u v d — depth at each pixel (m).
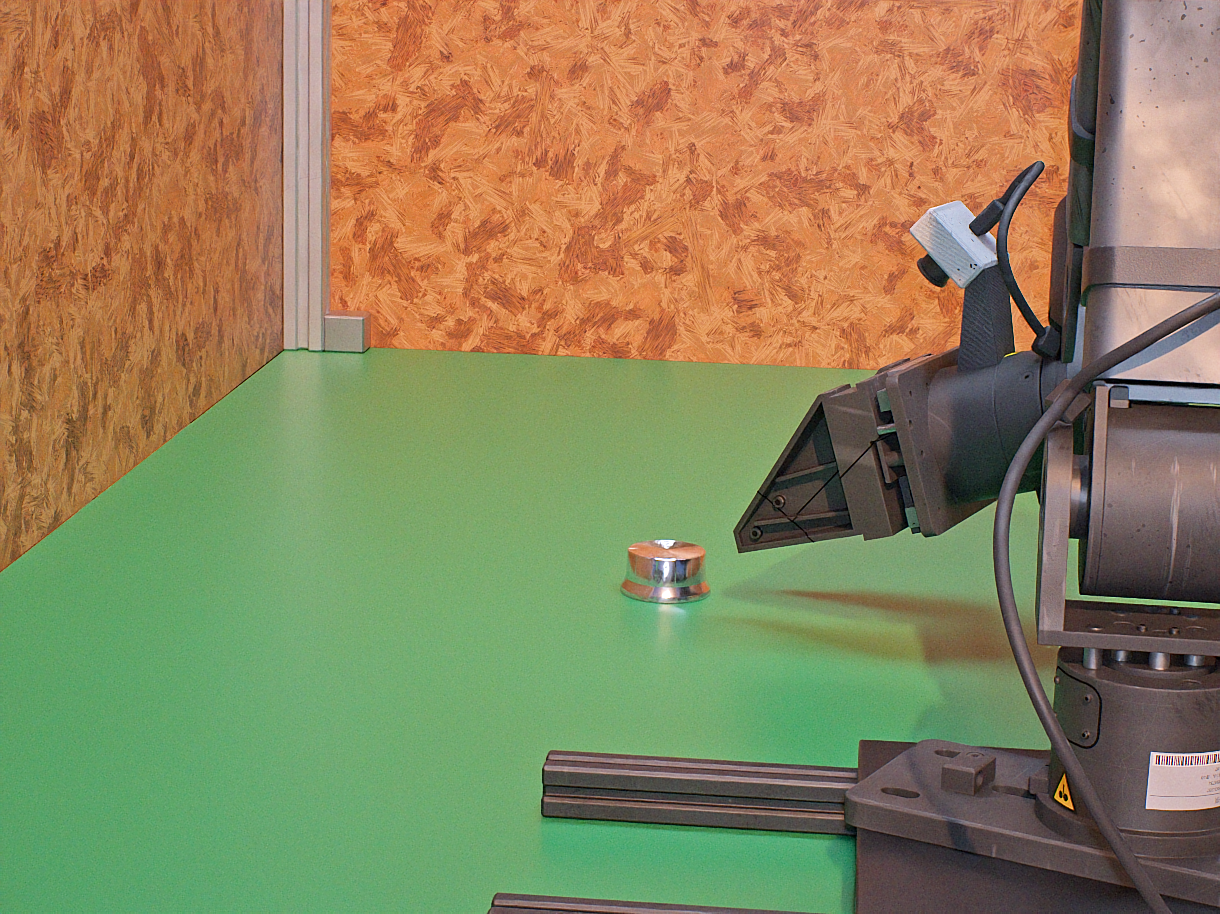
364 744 1.017
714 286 1.838
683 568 1.228
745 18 1.795
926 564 1.312
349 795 0.960
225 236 1.667
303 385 1.726
